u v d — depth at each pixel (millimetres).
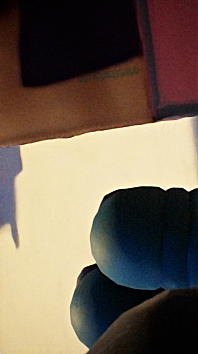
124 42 170
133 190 116
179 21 174
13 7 197
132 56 169
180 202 111
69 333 611
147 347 56
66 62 186
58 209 591
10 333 711
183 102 174
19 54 199
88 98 183
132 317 60
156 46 169
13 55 201
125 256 110
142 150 485
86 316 122
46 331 646
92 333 122
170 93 171
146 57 167
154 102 168
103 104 179
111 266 111
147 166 483
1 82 206
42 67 193
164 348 55
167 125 459
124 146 501
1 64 205
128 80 172
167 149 463
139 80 169
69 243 586
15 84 202
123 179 509
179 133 451
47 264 623
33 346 673
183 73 174
